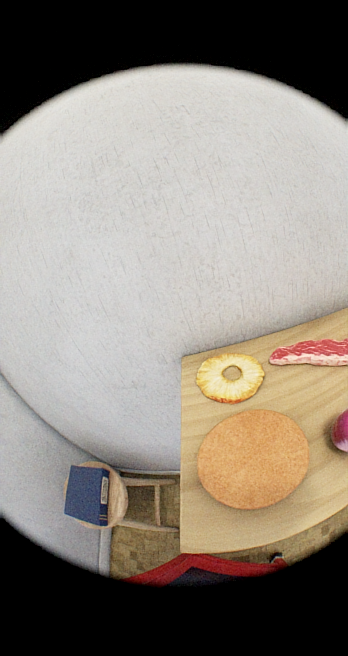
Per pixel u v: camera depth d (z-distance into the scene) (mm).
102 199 136
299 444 75
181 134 96
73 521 186
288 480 55
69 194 126
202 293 194
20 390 329
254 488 60
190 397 166
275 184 124
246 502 53
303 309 202
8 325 214
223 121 79
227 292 194
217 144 103
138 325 215
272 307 202
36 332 221
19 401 342
